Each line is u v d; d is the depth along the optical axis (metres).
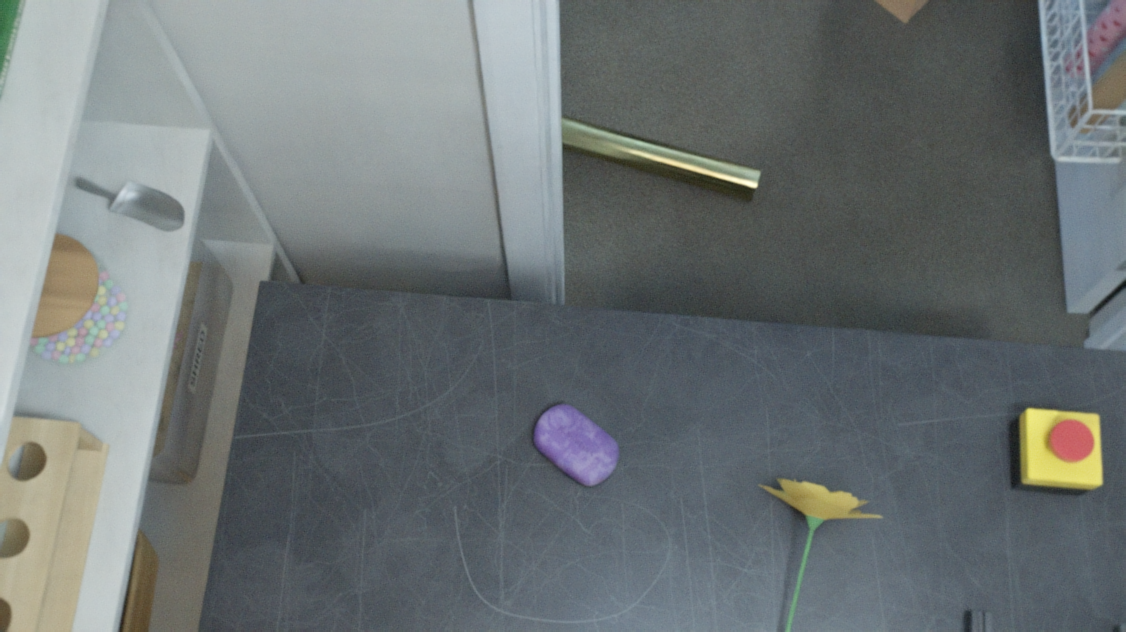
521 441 1.309
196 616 1.705
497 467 1.301
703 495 1.289
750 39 2.488
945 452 1.299
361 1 1.315
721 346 1.339
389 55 1.410
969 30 2.487
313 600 1.261
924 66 2.463
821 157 2.405
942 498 1.284
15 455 1.419
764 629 1.245
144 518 1.748
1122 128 1.970
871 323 2.297
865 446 1.302
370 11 1.331
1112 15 1.930
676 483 1.293
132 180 1.526
